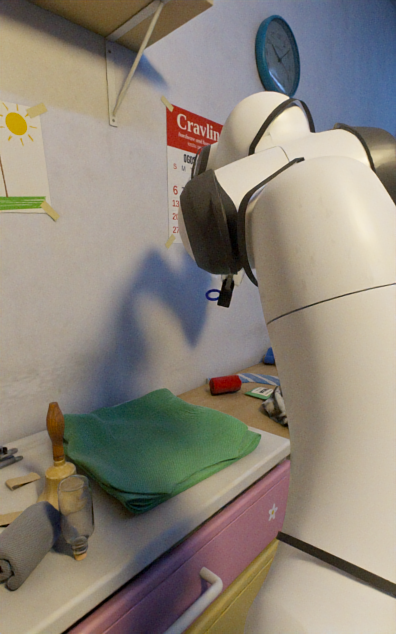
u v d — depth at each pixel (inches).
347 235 8.54
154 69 38.14
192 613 18.68
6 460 26.44
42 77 30.03
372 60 80.43
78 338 34.66
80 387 35.28
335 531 7.53
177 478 23.91
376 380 7.93
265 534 26.56
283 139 14.46
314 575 7.29
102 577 16.91
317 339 8.61
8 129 28.47
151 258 40.22
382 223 8.69
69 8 29.60
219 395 43.71
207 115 44.49
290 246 9.14
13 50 28.25
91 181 34.14
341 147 12.37
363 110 79.23
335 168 9.16
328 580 7.09
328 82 66.40
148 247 39.77
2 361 29.82
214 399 42.50
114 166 35.77
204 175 13.42
